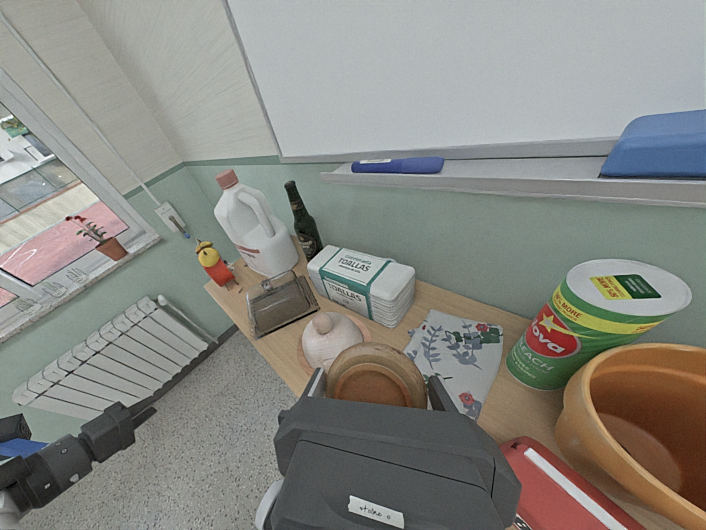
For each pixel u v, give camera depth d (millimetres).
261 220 538
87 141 980
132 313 1279
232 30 384
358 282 392
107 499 1358
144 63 759
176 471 1329
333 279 434
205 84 584
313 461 100
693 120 140
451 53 220
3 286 1067
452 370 333
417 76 250
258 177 714
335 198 513
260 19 339
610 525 153
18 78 816
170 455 1408
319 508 81
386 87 279
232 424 1405
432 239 398
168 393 1749
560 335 224
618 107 175
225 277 655
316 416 122
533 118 210
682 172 143
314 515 79
